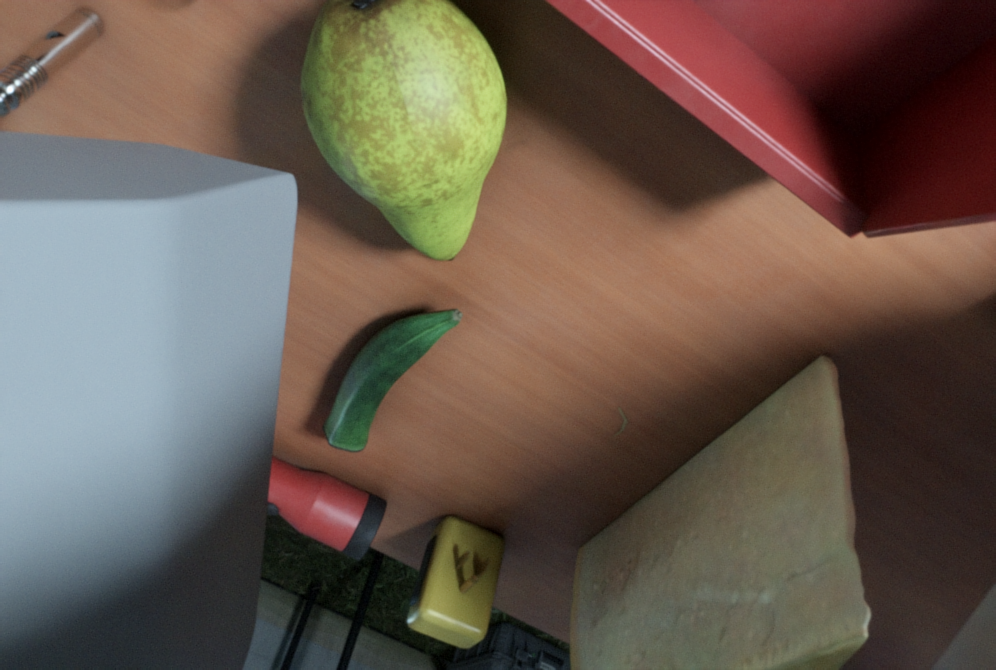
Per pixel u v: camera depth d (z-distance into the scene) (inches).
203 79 10.35
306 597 106.29
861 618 8.68
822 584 9.58
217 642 2.94
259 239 2.30
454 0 8.75
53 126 11.62
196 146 11.27
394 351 12.51
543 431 14.63
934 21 7.63
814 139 7.99
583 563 17.11
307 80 7.95
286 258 2.68
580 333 12.37
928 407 11.84
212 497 2.41
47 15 10.16
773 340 11.53
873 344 11.14
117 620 2.00
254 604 3.53
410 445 16.09
